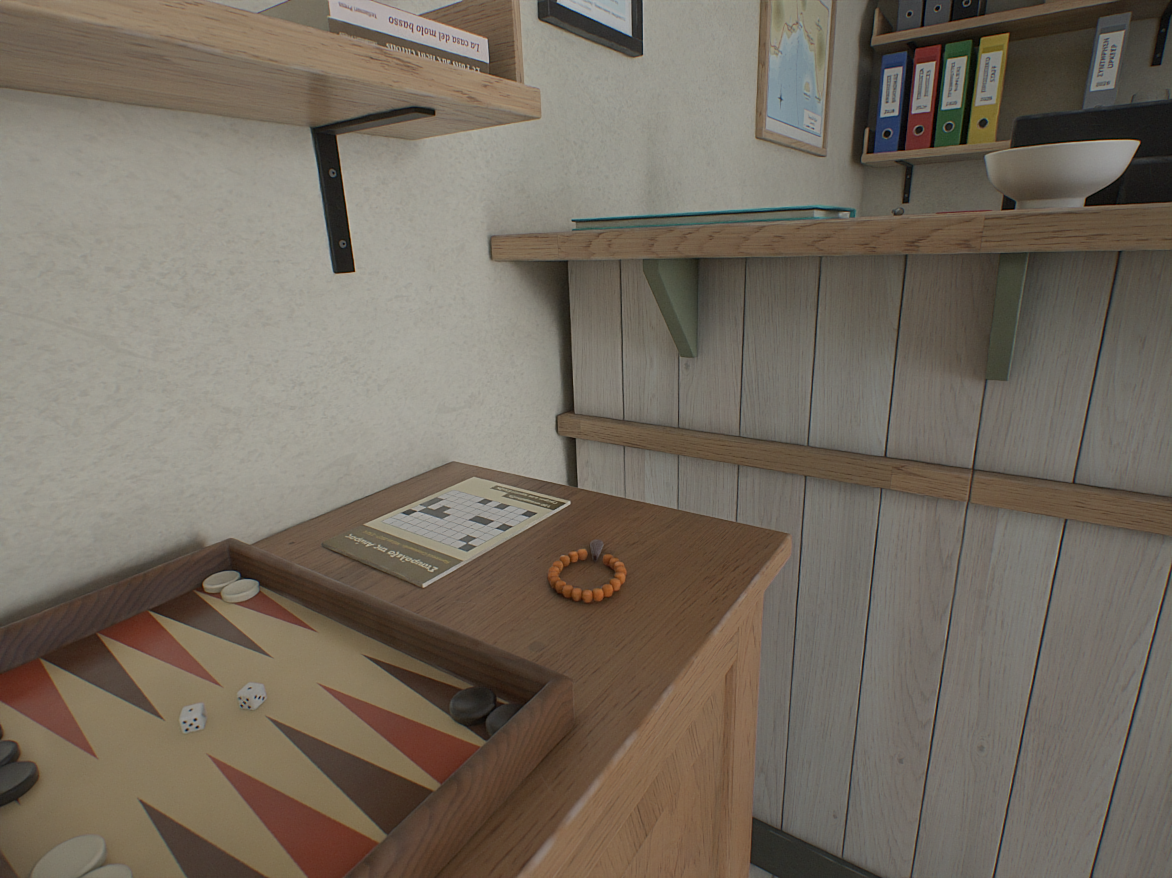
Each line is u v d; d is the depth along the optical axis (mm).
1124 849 767
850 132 2372
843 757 947
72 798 341
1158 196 756
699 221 746
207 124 564
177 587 539
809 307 803
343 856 303
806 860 1021
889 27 2395
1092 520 681
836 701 929
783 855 1044
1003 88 2311
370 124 609
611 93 1068
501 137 868
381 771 351
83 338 510
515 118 635
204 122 561
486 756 322
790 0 1659
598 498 723
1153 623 691
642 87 1145
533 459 1025
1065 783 785
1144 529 658
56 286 491
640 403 980
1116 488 678
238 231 598
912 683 859
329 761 359
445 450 860
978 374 721
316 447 697
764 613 957
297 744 373
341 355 707
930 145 2275
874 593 855
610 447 1034
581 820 335
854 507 839
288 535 660
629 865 455
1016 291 598
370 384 744
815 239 638
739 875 716
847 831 978
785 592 928
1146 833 750
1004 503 723
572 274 986
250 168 599
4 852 312
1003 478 720
